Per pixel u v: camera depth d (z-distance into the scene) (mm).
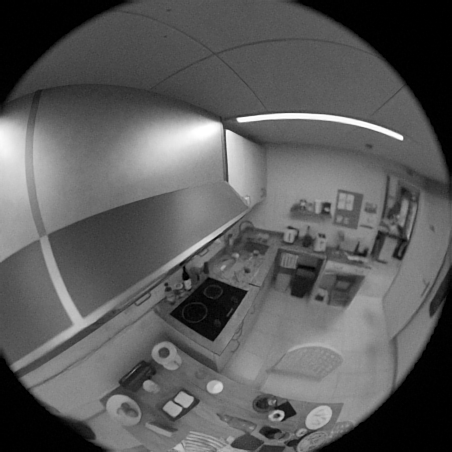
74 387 287
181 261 474
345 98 269
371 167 998
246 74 317
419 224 547
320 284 1931
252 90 436
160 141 502
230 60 242
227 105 613
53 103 129
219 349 722
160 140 501
